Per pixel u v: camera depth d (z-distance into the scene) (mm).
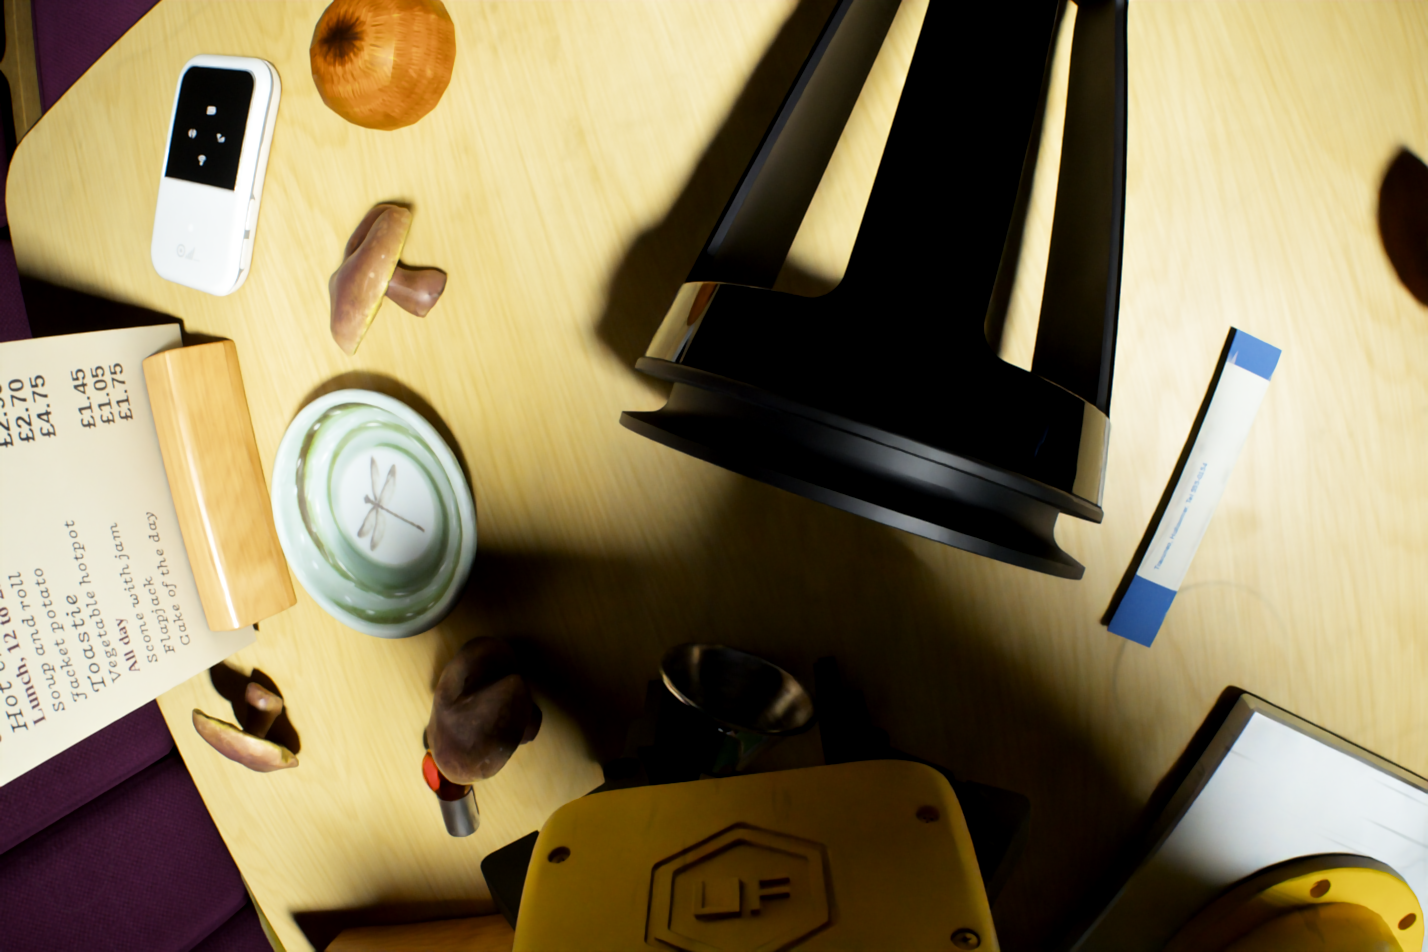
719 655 278
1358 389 207
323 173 287
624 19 245
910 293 141
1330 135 193
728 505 273
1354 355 206
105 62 308
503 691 277
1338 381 209
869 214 146
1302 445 217
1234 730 229
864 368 140
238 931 770
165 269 303
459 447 296
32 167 336
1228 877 237
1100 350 180
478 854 342
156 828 709
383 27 237
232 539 309
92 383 268
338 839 367
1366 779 216
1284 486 221
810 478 143
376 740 342
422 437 272
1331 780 220
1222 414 218
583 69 253
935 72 147
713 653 278
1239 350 214
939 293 140
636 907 149
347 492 304
